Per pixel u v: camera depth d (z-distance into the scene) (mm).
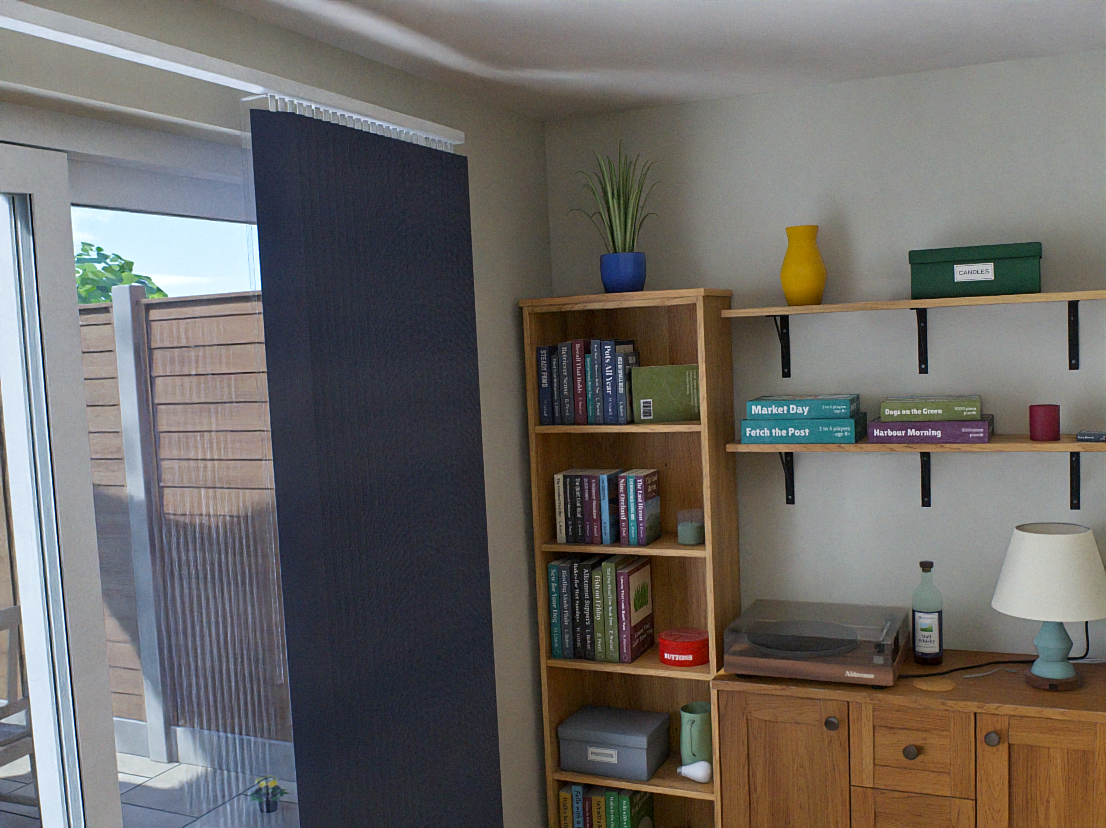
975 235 2840
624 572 3061
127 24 1815
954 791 2577
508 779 3053
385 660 2270
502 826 2736
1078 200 2730
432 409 2454
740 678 2790
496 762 2718
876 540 3018
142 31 1846
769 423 2897
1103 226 2712
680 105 3137
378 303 2262
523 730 3143
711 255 3140
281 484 2023
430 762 2435
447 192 2534
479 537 2650
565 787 3236
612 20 2259
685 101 3111
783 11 2248
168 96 1901
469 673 2599
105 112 1845
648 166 3193
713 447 2937
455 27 2255
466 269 2603
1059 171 2742
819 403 2842
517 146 3151
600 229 3274
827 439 2837
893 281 2937
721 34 2407
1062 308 2769
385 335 2289
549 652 3177
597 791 3189
